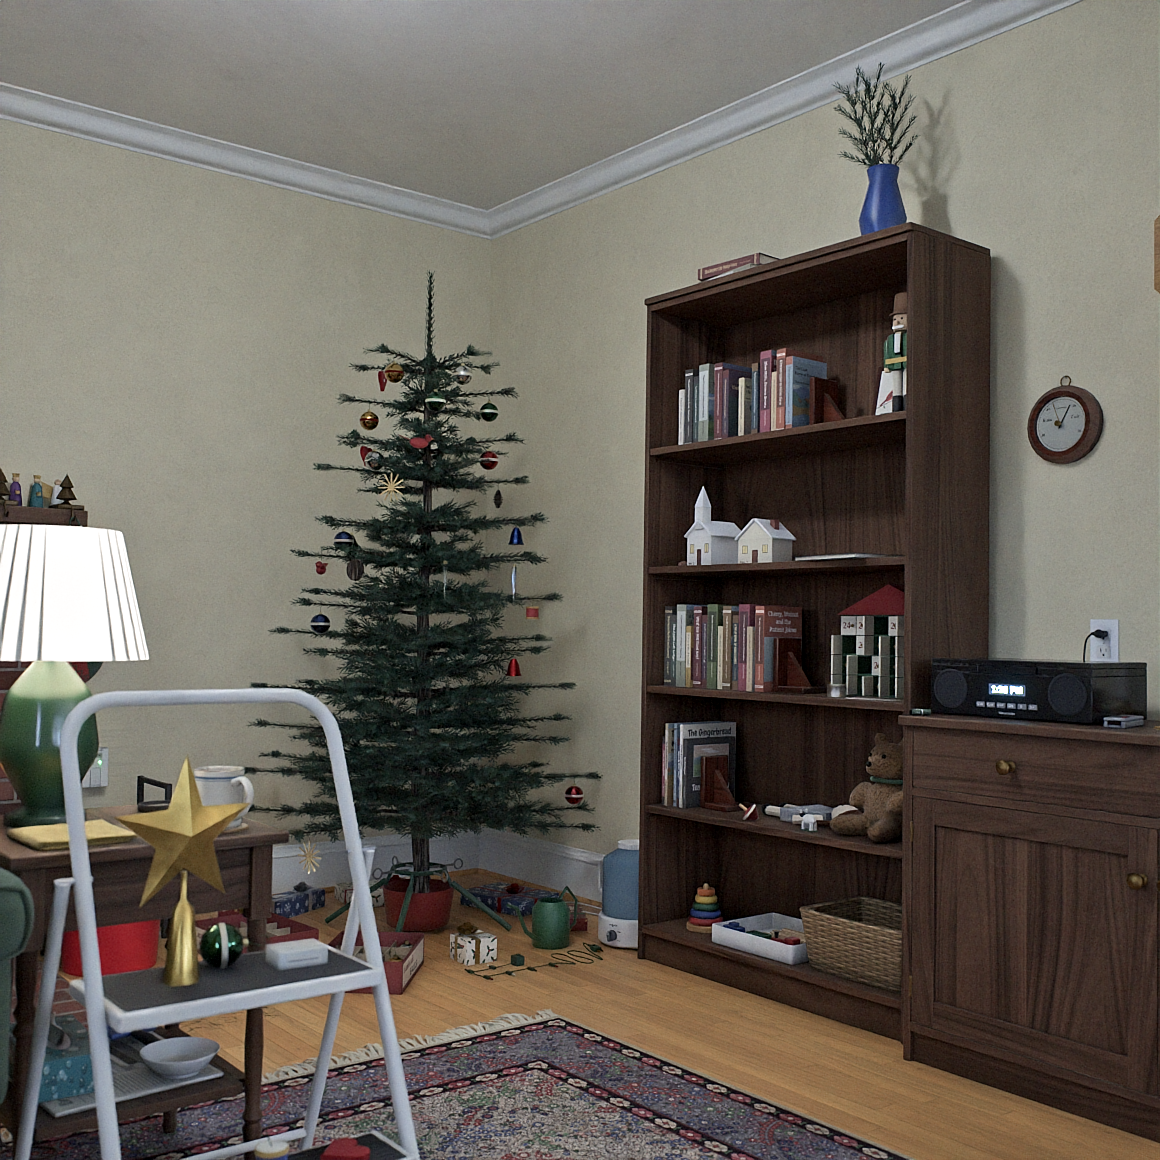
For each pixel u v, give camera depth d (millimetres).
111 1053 2195
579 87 3813
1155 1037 2413
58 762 2095
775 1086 2680
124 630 2121
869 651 3281
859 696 3291
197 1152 2287
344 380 4637
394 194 4725
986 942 2714
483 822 3960
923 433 3027
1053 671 2699
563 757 4584
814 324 3659
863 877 3458
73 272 4037
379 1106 2521
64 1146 2303
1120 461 2964
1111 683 2679
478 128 4140
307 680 4302
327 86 3835
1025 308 3172
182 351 4257
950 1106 2583
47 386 3983
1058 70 3122
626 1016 3148
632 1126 2440
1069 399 3044
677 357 3813
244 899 2085
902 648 3200
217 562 4324
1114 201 2996
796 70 3674
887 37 3446
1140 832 2449
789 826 3344
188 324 4272
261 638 4420
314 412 4560
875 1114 2534
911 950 2856
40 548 2053
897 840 3146
